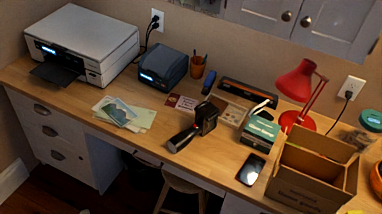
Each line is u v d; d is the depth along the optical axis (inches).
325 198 39.88
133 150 53.02
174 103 56.63
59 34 56.59
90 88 57.31
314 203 41.72
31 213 70.39
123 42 58.06
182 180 59.80
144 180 72.07
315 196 40.75
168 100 57.01
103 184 73.27
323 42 37.46
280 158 48.77
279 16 37.84
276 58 55.24
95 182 69.22
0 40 56.35
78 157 64.84
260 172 47.96
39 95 54.90
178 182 59.38
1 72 57.97
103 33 58.10
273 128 50.21
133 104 55.56
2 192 70.26
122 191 76.13
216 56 60.76
